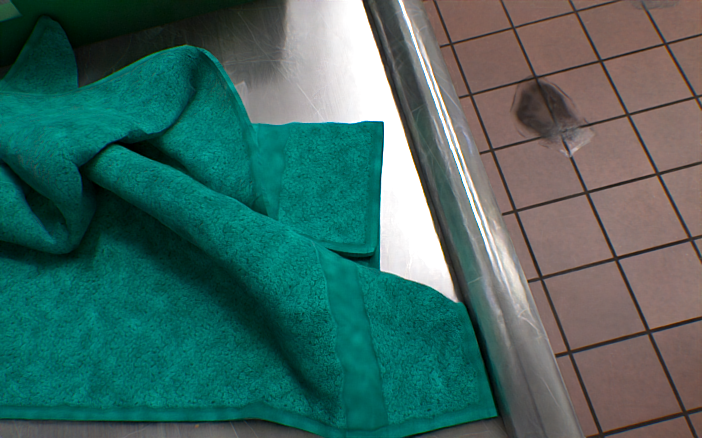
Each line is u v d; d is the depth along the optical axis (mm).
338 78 439
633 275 1241
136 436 354
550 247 1282
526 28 1510
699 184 1303
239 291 372
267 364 356
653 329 1195
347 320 334
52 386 366
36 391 366
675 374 1158
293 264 340
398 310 353
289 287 334
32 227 386
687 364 1163
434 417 337
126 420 354
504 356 314
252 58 454
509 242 339
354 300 341
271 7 472
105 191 417
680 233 1265
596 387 1163
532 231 1300
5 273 399
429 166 369
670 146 1345
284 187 399
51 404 362
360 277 349
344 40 452
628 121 1380
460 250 344
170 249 393
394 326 349
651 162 1334
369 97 430
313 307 332
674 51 1440
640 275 1239
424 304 354
